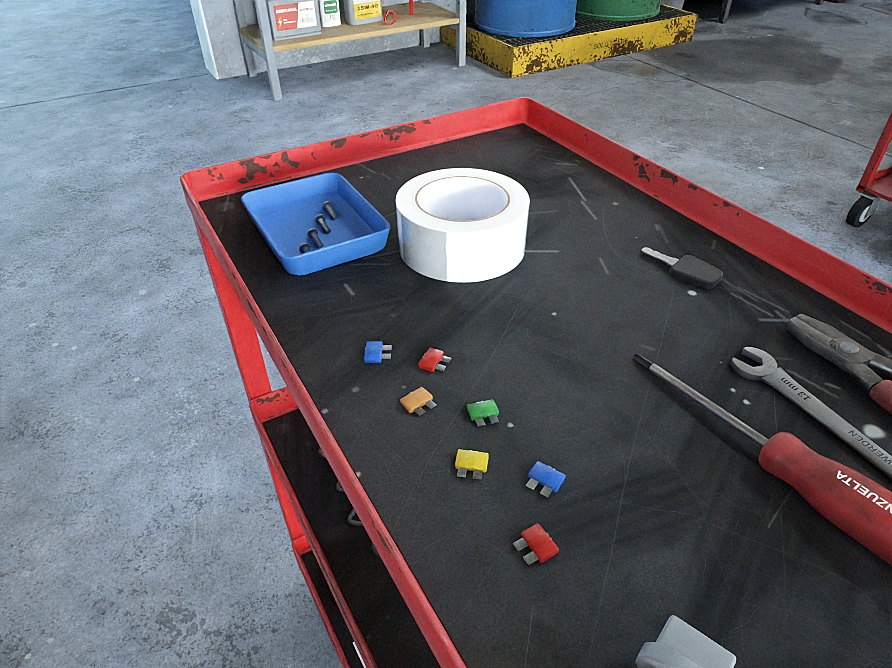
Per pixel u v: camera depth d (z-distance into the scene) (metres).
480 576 0.320
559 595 0.312
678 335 0.465
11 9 4.438
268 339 0.427
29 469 1.361
